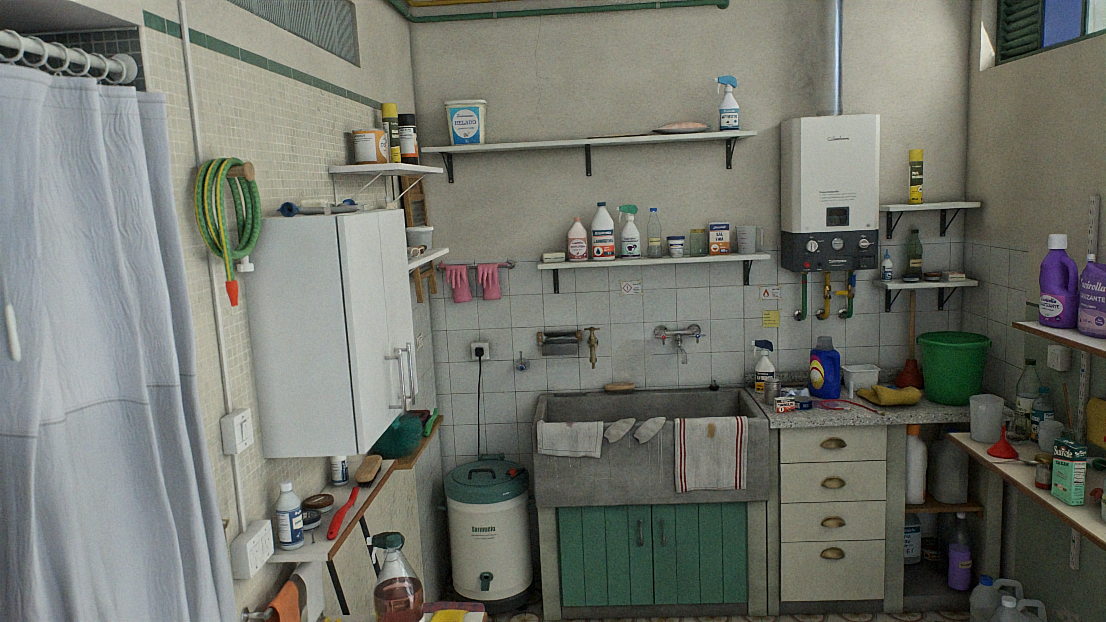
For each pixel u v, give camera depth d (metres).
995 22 3.207
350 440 1.754
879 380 3.537
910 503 3.242
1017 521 3.091
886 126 3.385
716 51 3.367
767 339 3.552
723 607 3.289
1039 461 2.569
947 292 3.484
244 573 1.599
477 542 3.289
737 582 3.232
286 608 1.696
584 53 3.392
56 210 1.154
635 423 3.112
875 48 3.337
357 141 2.450
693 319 3.553
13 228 1.038
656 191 3.471
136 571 1.268
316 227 1.682
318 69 2.236
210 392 1.541
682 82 3.393
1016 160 2.989
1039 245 2.858
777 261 3.496
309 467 2.042
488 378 3.638
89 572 1.146
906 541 3.492
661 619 3.291
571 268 3.541
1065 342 2.359
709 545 3.212
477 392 3.650
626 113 3.424
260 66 1.841
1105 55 2.450
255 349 1.731
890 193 3.428
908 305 3.501
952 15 3.303
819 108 3.259
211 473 1.446
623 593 3.262
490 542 3.286
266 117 1.863
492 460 3.545
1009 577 3.170
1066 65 2.652
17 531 1.082
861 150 3.182
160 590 1.282
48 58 1.373
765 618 3.260
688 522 3.201
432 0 3.385
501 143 3.467
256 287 1.709
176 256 1.365
